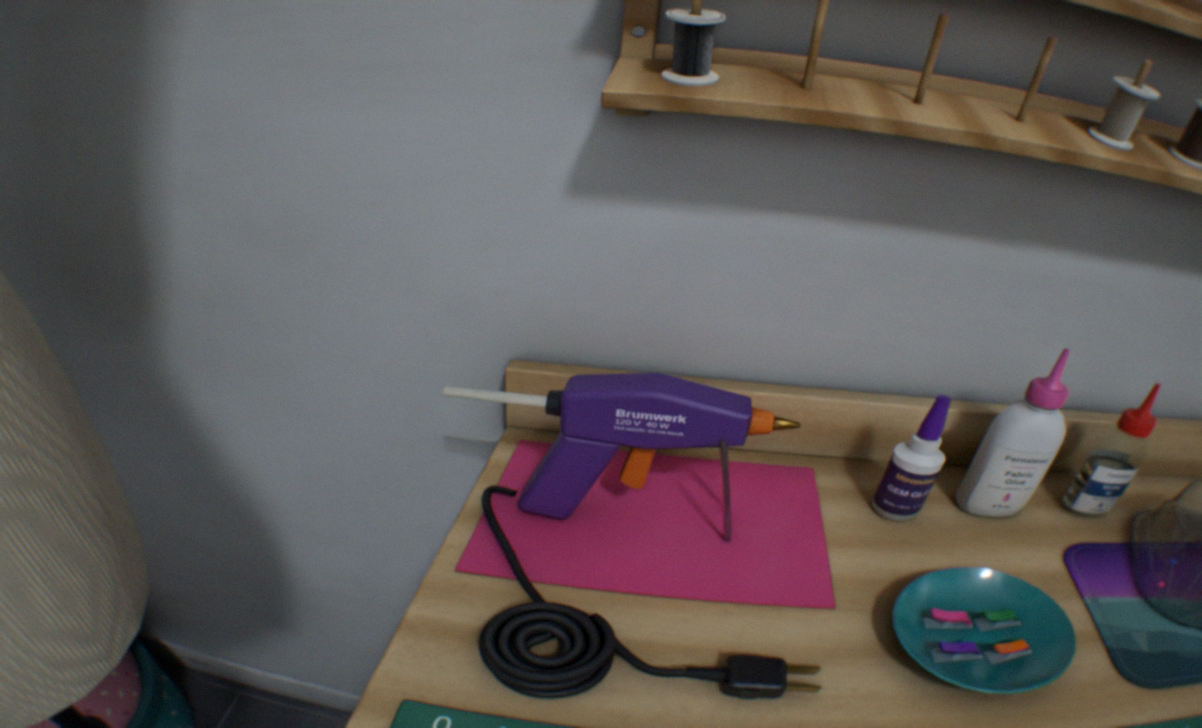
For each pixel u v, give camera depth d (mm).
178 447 602
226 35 380
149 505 667
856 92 327
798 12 346
